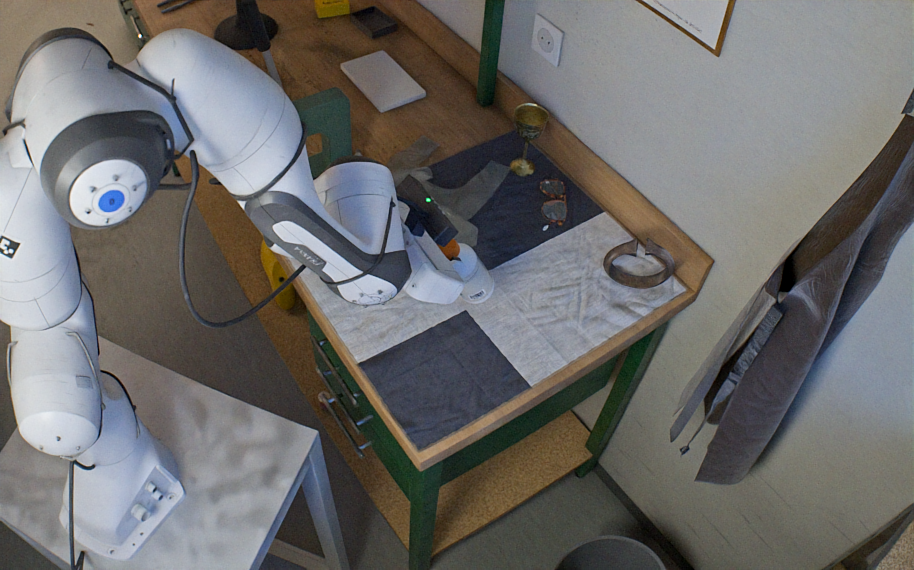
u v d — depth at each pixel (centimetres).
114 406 78.1
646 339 144.8
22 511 87.9
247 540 91.0
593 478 193.2
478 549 176.1
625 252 126.1
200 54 61.2
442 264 103.6
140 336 219.4
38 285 60.6
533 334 124.2
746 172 115.1
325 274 81.0
